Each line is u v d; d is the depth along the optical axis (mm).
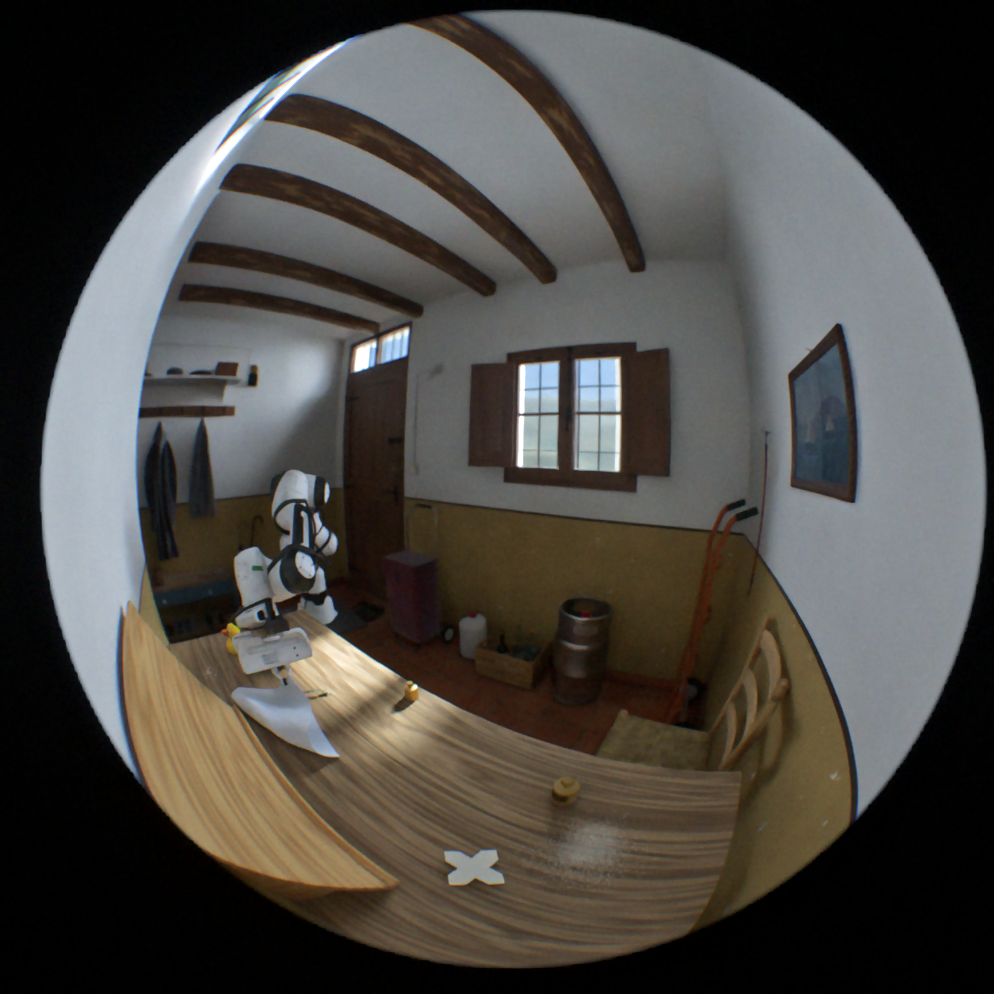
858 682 177
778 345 748
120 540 259
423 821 289
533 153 769
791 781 200
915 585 109
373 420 2730
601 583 1832
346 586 3094
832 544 414
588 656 1543
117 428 247
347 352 2907
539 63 233
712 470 1489
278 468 2478
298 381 2549
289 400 2498
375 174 800
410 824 277
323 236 1171
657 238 1272
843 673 235
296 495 792
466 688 1742
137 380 389
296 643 581
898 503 183
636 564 1724
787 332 635
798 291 465
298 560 623
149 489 1243
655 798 320
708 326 1407
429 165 762
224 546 1981
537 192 1042
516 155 786
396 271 1744
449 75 283
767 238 533
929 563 85
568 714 1512
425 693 644
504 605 2171
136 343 272
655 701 1527
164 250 186
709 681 1431
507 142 703
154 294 285
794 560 636
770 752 361
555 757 463
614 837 252
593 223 1253
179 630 1276
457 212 1194
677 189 830
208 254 748
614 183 900
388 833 245
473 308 2121
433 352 2320
